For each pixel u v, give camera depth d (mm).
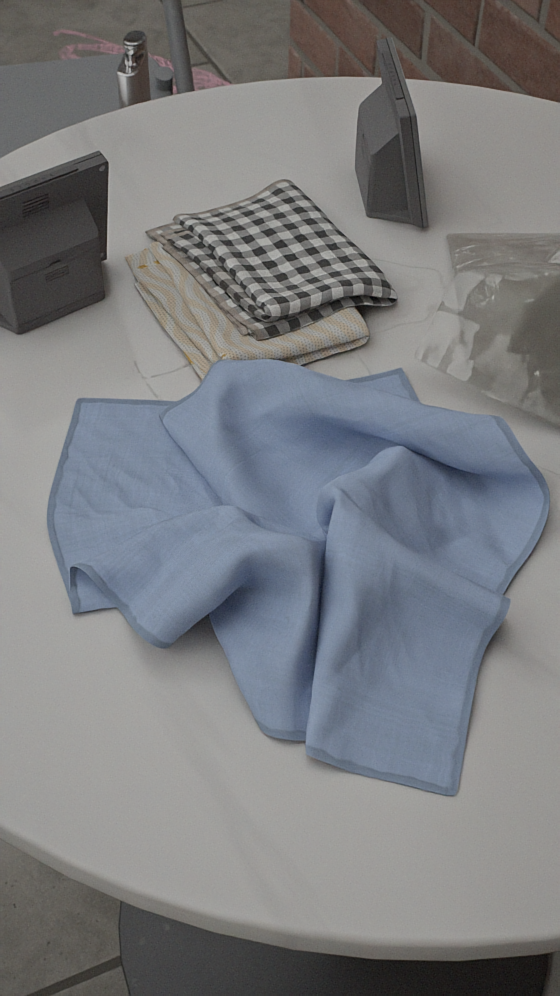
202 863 540
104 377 749
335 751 572
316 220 832
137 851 543
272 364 708
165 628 594
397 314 794
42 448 708
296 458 703
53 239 752
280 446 704
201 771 570
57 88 1490
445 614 607
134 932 1255
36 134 1421
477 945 519
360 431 690
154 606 602
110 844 545
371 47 1653
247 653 595
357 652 593
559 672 610
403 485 654
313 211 841
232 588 595
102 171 755
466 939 519
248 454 689
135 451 705
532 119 956
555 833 552
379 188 847
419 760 574
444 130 943
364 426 682
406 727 584
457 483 687
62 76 1509
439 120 952
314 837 549
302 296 764
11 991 1224
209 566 594
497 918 525
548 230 858
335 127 943
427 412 674
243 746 579
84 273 775
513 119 955
